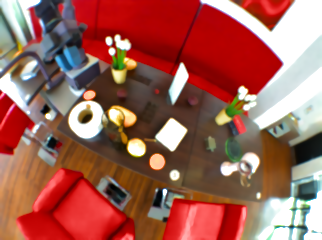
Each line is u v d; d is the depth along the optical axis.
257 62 0.951
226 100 1.331
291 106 0.878
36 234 0.146
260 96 1.366
